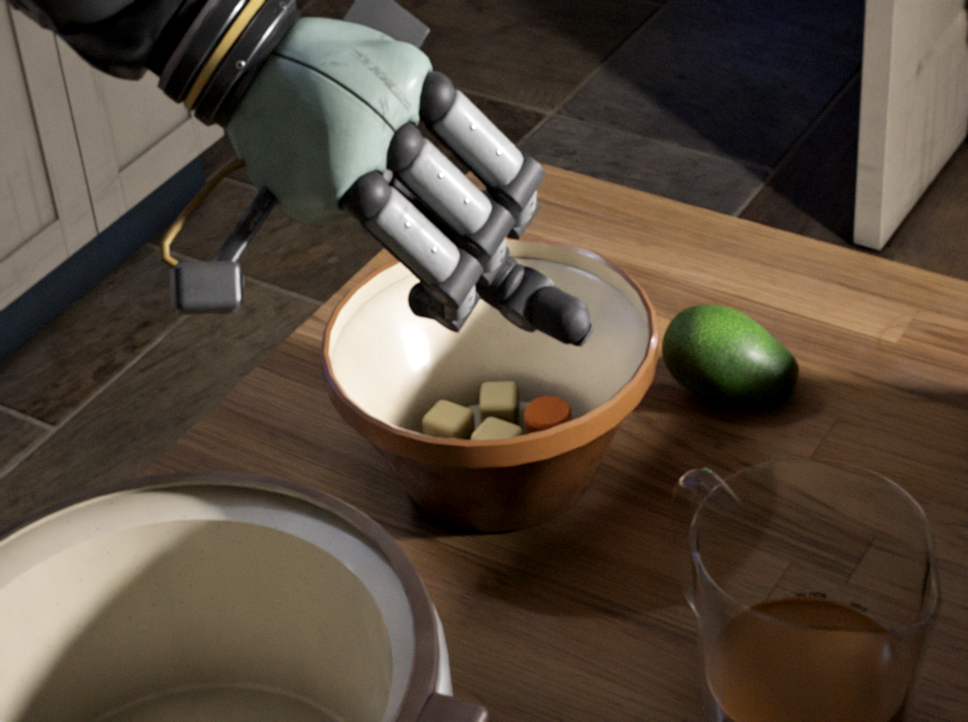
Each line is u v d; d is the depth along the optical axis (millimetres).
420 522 1166
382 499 1185
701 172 3145
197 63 733
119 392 2801
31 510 2612
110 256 3031
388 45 739
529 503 1124
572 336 793
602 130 3268
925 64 2888
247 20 734
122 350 2880
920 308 1297
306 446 1229
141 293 2992
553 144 3245
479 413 1231
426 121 745
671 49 3467
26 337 2914
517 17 3603
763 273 1339
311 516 943
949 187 3059
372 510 1177
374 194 727
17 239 2764
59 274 2940
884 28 2715
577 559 1131
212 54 733
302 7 3704
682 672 1056
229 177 3242
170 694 1004
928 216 3001
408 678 856
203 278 731
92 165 2847
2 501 2631
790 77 3361
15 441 2730
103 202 2890
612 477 1185
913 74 2837
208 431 1248
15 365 2871
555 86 3395
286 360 1301
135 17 740
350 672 956
